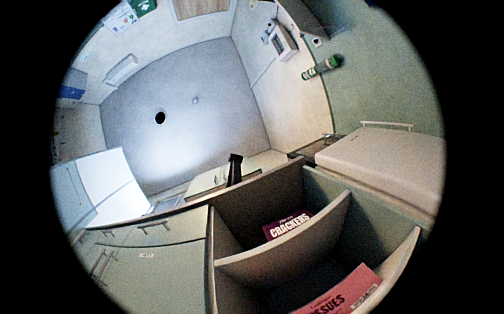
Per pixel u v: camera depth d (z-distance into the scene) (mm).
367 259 132
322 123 970
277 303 210
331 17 264
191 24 1077
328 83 695
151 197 2027
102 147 1383
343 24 241
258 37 1131
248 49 1555
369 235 153
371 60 261
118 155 1128
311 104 1004
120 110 1547
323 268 300
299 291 239
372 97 395
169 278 114
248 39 1365
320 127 1017
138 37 664
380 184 160
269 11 636
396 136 215
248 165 1212
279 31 695
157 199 1823
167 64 1674
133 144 1828
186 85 1921
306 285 255
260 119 2437
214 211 380
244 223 455
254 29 1075
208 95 2083
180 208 375
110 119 1474
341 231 282
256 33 1104
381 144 245
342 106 674
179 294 81
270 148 2623
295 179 470
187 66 1819
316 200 420
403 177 96
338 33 331
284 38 713
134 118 1727
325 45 497
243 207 436
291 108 1355
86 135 826
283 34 696
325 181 336
